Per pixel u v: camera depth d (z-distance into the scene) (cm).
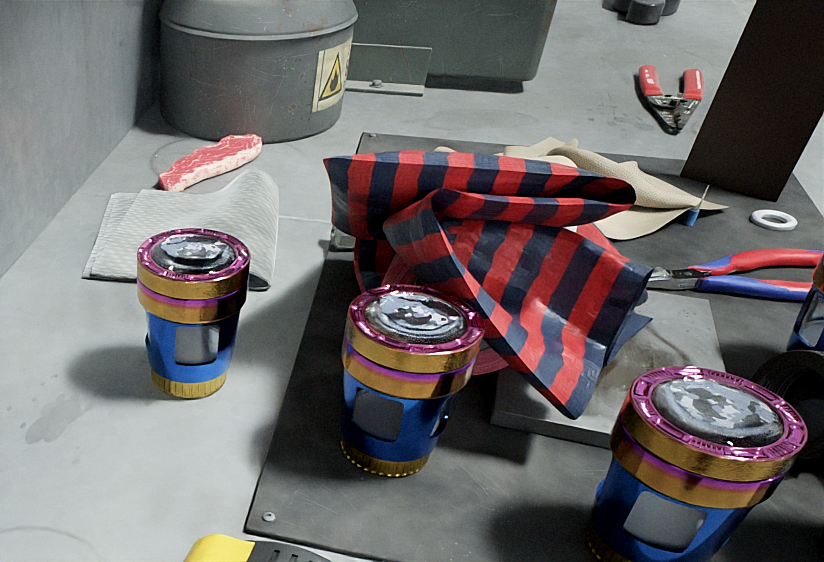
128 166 77.8
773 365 44.0
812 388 45.2
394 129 83.0
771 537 39.9
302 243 65.1
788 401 45.4
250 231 62.2
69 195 72.0
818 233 63.1
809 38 61.7
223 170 75.3
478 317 40.1
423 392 39.2
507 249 44.5
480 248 44.9
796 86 63.4
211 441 47.2
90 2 68.5
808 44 61.9
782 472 32.6
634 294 45.4
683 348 50.4
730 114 67.1
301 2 74.6
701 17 110.8
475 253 45.0
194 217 65.0
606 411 46.0
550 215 40.8
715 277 56.6
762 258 58.7
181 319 45.7
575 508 41.8
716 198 68.2
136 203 69.9
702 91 85.8
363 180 44.1
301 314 57.2
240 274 45.0
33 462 46.2
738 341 52.5
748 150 67.2
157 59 89.0
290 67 76.6
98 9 70.4
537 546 39.9
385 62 91.6
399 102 89.0
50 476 45.3
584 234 51.7
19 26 57.3
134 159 79.1
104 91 75.5
